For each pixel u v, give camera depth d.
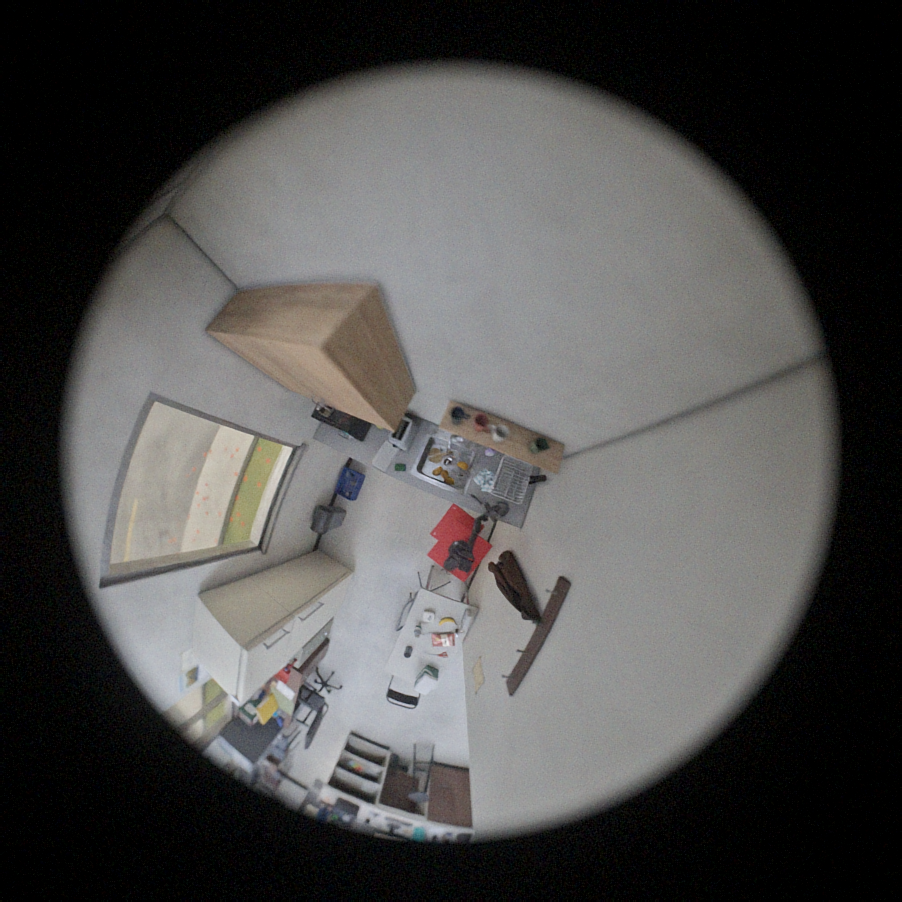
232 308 0.508
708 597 0.181
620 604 0.394
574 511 0.883
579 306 0.332
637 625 0.305
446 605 1.454
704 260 0.112
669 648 0.196
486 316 0.480
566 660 0.437
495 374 0.730
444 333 0.612
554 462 1.017
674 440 0.422
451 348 0.678
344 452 1.634
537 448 0.940
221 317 0.501
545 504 1.241
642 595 0.343
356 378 0.589
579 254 0.231
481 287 0.395
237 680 0.481
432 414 1.494
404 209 0.244
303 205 0.228
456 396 1.050
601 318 0.328
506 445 1.045
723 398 0.266
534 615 0.704
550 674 0.450
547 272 0.295
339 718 1.450
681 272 0.151
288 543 1.648
